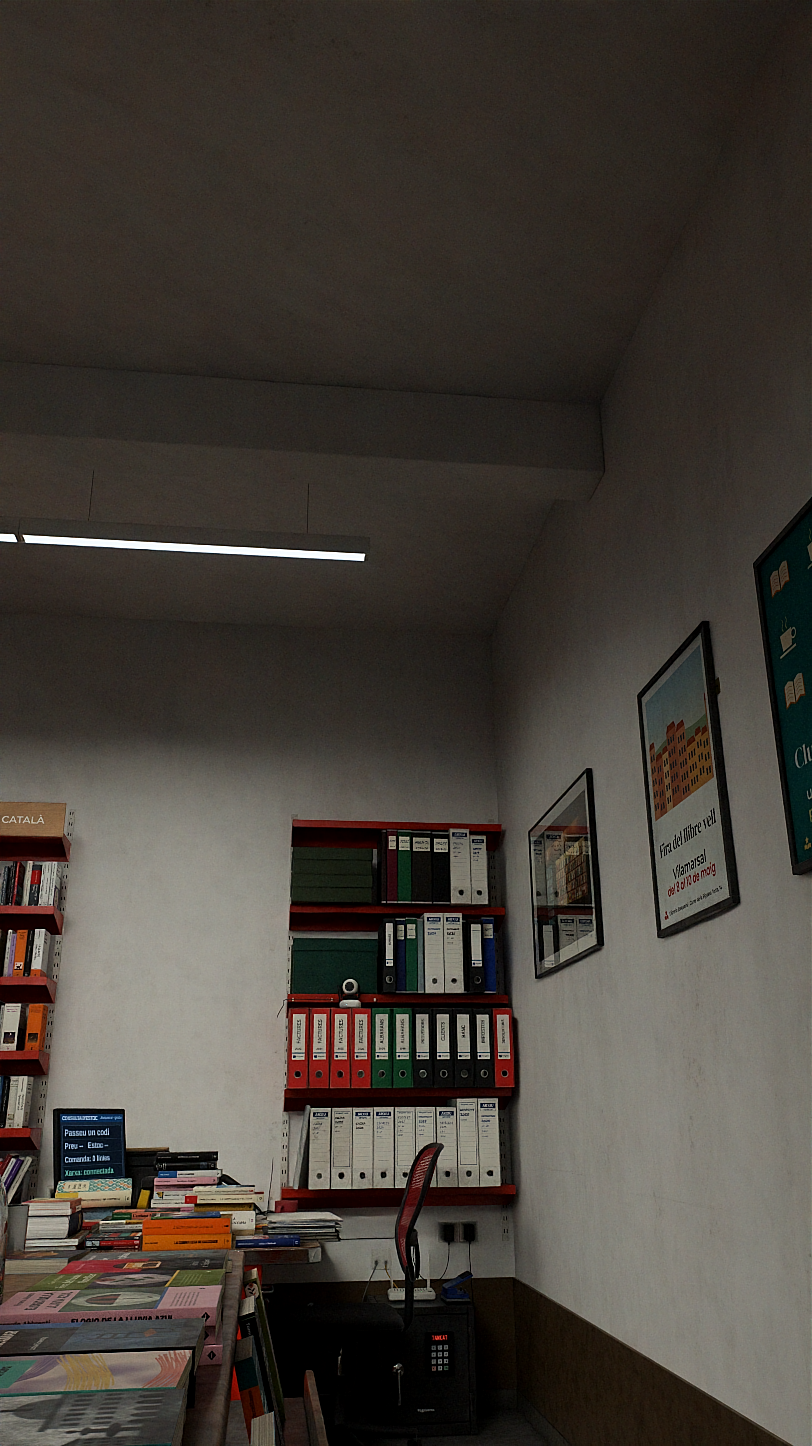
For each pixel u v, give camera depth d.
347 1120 4.652
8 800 5.203
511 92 2.763
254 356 3.691
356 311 3.491
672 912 3.036
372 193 3.053
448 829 5.219
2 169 2.973
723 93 2.774
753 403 2.660
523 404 3.908
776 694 2.453
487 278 3.361
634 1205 3.306
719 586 2.822
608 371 3.781
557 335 3.606
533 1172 4.531
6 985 4.912
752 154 2.727
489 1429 4.305
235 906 5.169
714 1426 2.666
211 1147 4.808
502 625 5.534
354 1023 4.761
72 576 5.155
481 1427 4.333
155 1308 1.107
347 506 4.589
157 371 3.761
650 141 2.904
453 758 5.556
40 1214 3.379
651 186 3.042
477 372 3.779
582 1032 3.899
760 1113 2.493
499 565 5.088
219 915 5.146
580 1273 3.833
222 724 5.462
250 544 3.889
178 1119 4.829
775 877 2.455
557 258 3.287
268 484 4.427
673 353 3.223
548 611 4.599
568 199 3.080
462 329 3.574
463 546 4.917
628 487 3.594
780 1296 2.376
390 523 4.722
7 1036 4.651
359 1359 4.599
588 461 3.862
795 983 2.347
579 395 3.904
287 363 3.726
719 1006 2.734
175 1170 3.836
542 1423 4.202
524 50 2.657
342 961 4.954
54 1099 4.794
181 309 3.478
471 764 5.557
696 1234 2.835
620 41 2.639
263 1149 4.832
